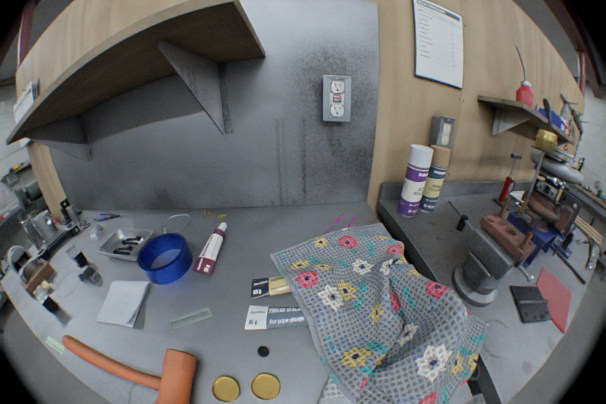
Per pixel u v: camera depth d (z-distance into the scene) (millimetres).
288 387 167
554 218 185
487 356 131
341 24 343
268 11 321
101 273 292
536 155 225
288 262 379
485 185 592
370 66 398
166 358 151
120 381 112
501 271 174
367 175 551
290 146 501
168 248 398
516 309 172
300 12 326
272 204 586
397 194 590
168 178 523
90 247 363
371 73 408
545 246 250
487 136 504
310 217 529
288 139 491
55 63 229
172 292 294
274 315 254
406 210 494
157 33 140
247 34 220
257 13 321
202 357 194
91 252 346
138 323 217
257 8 314
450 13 291
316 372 186
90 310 198
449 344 124
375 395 141
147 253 346
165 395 106
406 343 178
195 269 346
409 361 140
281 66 397
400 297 248
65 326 135
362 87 427
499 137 503
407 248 428
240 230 481
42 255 238
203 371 174
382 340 198
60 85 115
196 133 465
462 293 247
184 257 343
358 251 398
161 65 268
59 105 178
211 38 209
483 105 445
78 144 386
